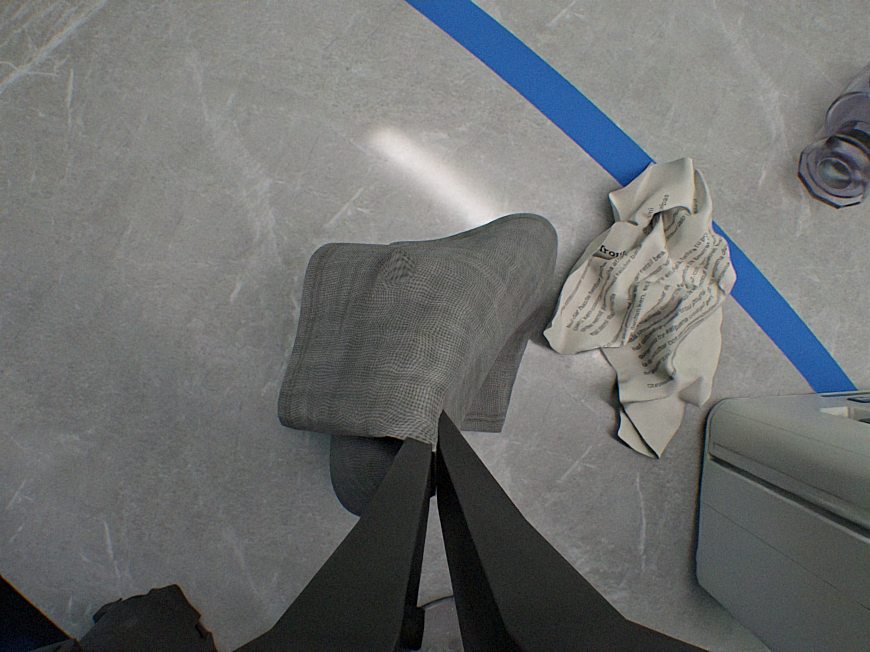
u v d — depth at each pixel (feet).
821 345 0.758
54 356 0.669
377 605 0.191
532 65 0.698
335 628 0.179
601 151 0.712
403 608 0.194
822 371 0.760
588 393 0.730
